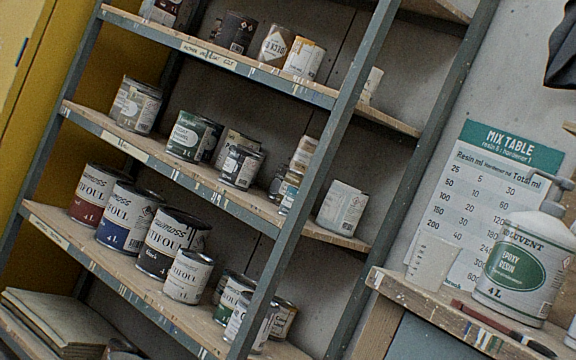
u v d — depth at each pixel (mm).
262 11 2949
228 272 2589
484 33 2324
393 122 2257
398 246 2373
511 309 1747
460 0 2418
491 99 2283
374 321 1668
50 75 2923
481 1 2315
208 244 2871
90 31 2869
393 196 2421
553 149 2130
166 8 2757
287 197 2234
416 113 2432
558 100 2156
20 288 3129
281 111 2784
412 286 1606
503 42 2297
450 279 2239
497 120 2257
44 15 2841
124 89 2909
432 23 2435
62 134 3029
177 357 2850
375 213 2449
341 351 2387
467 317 1510
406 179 2348
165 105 3185
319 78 2706
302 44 2313
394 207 2354
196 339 2223
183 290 2447
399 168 2429
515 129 2217
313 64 2322
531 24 2253
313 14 2785
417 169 2333
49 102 2954
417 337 1589
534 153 2161
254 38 2945
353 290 2383
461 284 2214
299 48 2316
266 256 2688
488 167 2238
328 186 2585
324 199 2389
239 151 2384
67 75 2899
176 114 3131
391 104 2497
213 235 2865
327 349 2397
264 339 2262
